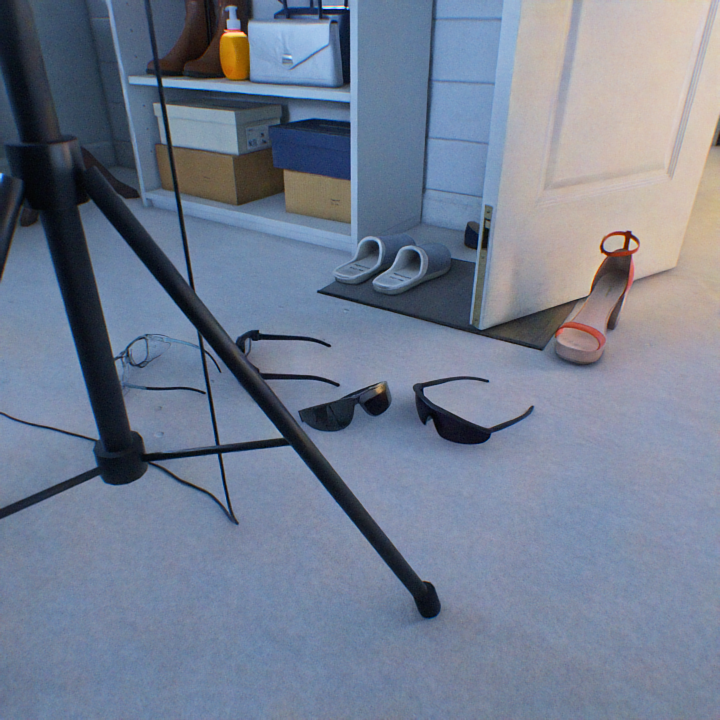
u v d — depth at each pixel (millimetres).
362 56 1254
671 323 1147
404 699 508
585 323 1055
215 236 1594
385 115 1391
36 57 351
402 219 1603
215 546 654
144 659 538
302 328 1120
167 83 1583
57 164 371
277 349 1048
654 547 656
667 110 1118
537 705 504
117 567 628
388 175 1478
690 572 627
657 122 1117
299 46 1374
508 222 1007
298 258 1450
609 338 1091
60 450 799
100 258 1442
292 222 1540
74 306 423
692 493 732
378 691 514
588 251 1167
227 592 602
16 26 338
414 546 656
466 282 1307
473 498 722
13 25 337
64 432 829
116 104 2240
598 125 1031
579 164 1047
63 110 2140
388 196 1506
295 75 1413
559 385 949
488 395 922
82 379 957
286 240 1568
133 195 1927
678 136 1176
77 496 722
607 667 534
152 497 721
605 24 939
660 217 1256
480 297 1069
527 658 541
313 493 729
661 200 1231
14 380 953
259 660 538
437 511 703
